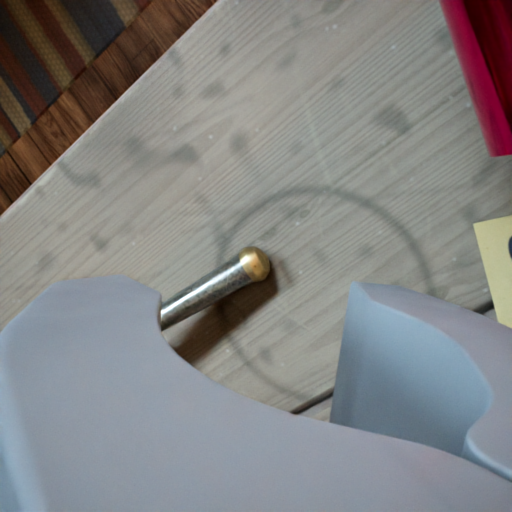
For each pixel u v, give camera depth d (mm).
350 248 247
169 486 62
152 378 81
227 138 254
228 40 243
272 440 71
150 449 67
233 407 76
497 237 225
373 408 126
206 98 253
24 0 1164
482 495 66
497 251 226
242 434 71
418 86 223
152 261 281
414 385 113
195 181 264
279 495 63
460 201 228
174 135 262
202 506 60
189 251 273
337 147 239
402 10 219
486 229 225
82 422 71
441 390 105
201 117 255
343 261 249
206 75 250
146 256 282
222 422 73
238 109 249
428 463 70
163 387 79
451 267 235
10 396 74
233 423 73
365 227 243
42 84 1196
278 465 67
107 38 1124
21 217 301
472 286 234
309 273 256
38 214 297
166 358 86
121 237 284
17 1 1170
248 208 258
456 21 172
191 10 1060
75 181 285
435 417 106
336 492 64
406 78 224
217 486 63
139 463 65
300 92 239
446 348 103
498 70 164
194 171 263
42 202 295
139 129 267
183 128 260
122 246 285
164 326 266
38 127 1230
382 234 241
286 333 266
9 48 1202
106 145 275
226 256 267
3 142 1263
